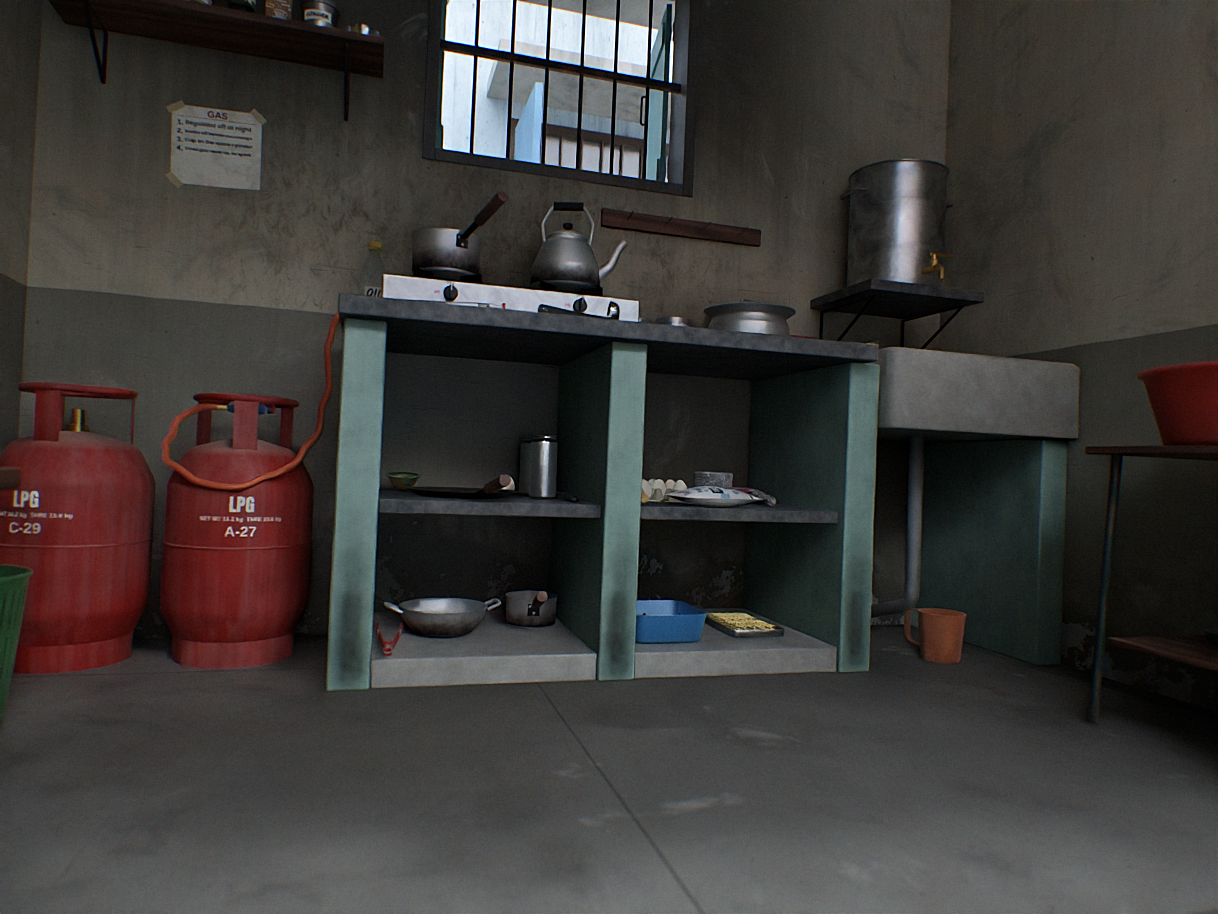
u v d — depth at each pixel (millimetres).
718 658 1874
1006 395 2050
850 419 1966
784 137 2522
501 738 1392
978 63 2560
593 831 1055
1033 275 2304
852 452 1967
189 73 2044
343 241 2148
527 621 2018
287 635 1868
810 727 1525
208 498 1734
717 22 2460
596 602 1820
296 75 2116
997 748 1450
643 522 2383
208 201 2055
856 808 1163
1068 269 2187
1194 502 1823
